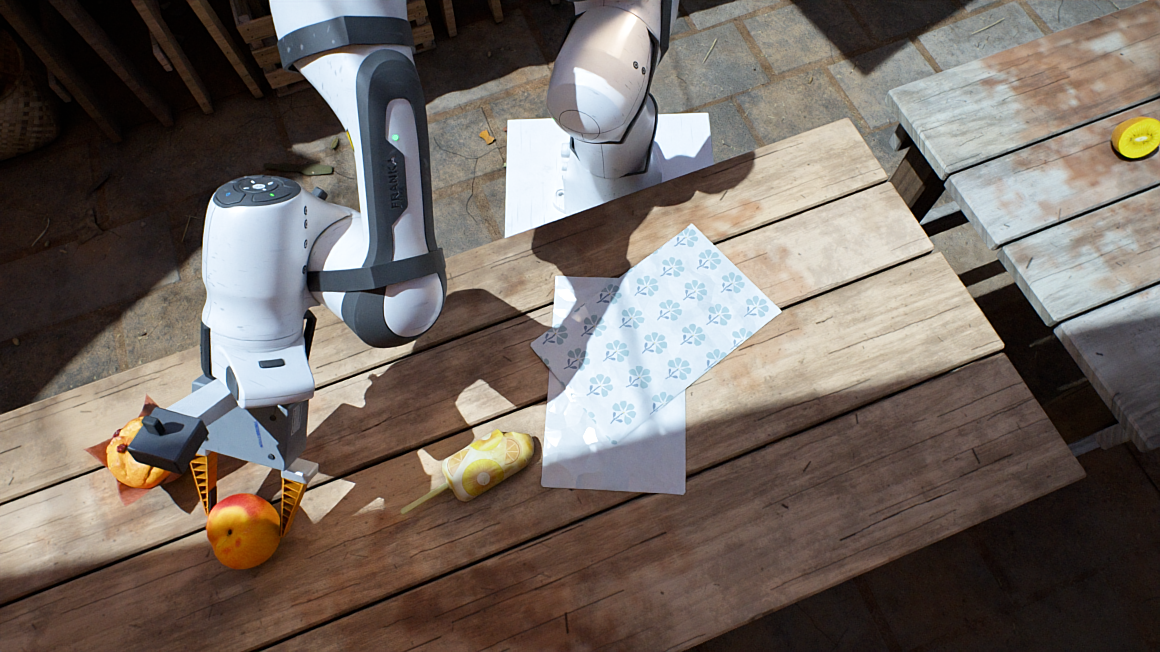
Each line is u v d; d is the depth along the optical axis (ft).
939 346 2.885
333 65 1.900
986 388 2.814
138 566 2.642
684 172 3.903
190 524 2.695
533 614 2.541
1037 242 2.942
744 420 2.791
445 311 3.010
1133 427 2.650
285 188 2.085
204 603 2.585
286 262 2.092
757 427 2.778
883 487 2.677
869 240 3.080
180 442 1.920
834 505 2.657
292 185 2.113
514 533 2.650
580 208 3.668
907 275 3.012
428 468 2.753
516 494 2.705
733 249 3.082
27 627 2.570
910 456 2.719
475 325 2.981
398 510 2.695
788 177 3.217
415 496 2.713
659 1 2.730
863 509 2.648
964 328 2.912
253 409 2.295
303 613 2.562
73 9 5.352
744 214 3.150
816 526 2.630
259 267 2.047
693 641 2.492
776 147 3.282
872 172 3.214
